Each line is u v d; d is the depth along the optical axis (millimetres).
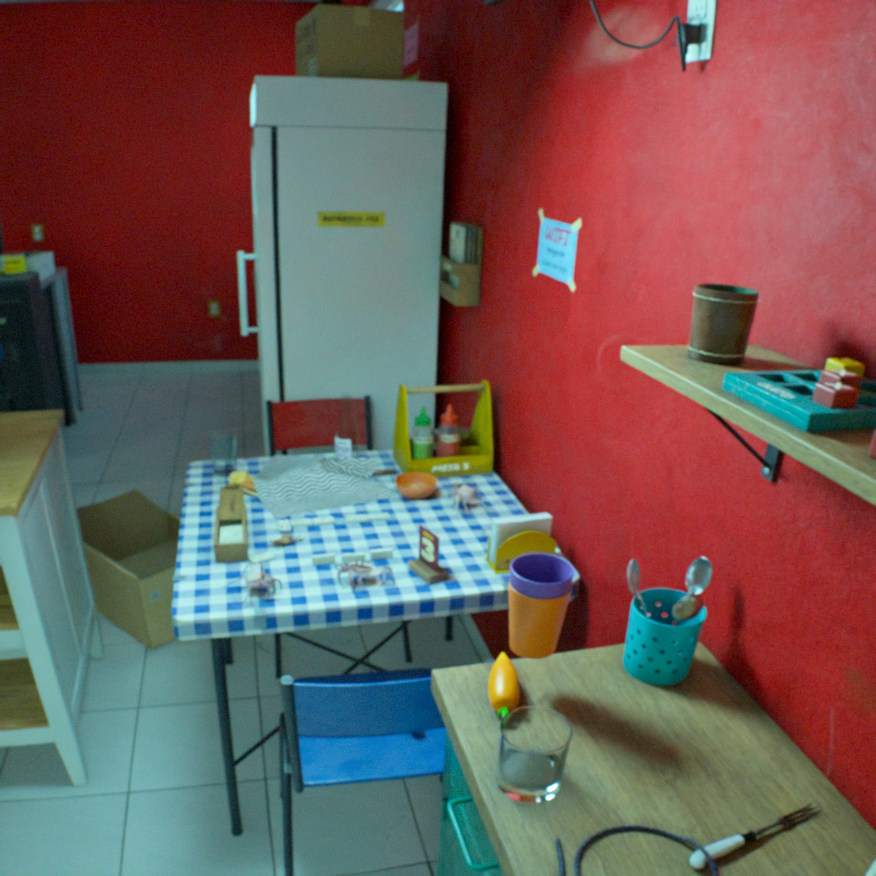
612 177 1340
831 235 834
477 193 2111
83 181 4737
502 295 1973
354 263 2301
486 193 2035
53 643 1679
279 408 2384
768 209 938
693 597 972
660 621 1125
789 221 902
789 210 899
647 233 1241
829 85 802
